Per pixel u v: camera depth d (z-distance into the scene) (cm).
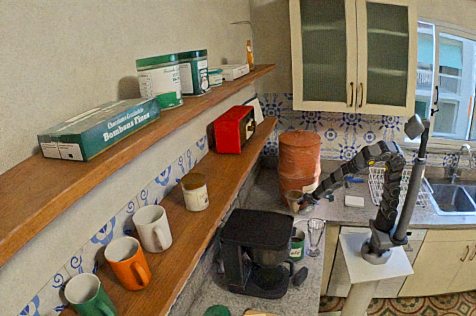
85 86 48.8
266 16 164.2
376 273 102.6
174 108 55.0
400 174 91.5
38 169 30.4
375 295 166.2
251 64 109.6
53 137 31.5
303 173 145.7
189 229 67.5
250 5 163.5
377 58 127.8
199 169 99.9
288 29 164.1
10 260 30.2
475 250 125.6
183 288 96.9
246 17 157.1
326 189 98.0
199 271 106.6
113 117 35.7
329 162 193.7
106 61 53.8
